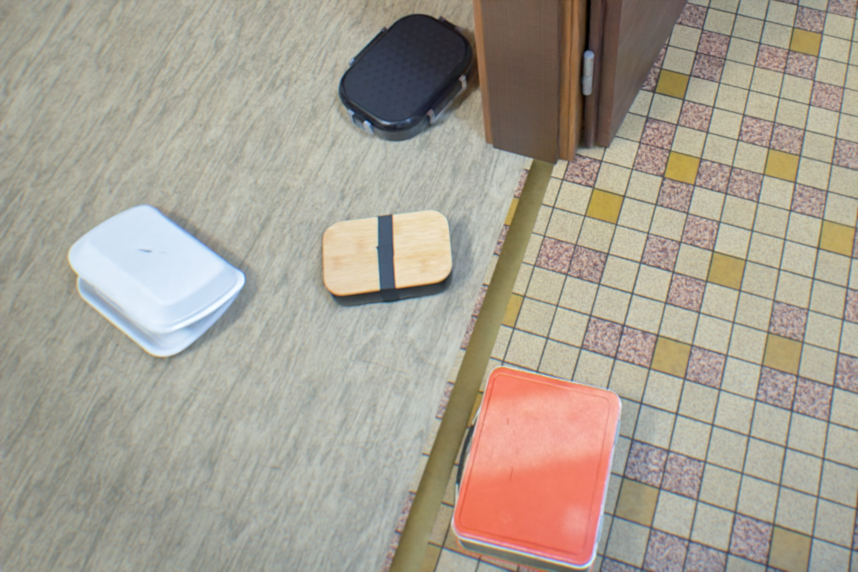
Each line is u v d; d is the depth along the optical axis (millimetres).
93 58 1867
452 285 1613
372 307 1593
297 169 1733
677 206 1689
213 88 1828
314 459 1464
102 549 1399
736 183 1712
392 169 1732
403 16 1917
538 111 1616
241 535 1408
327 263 1569
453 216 1681
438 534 1407
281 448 1473
